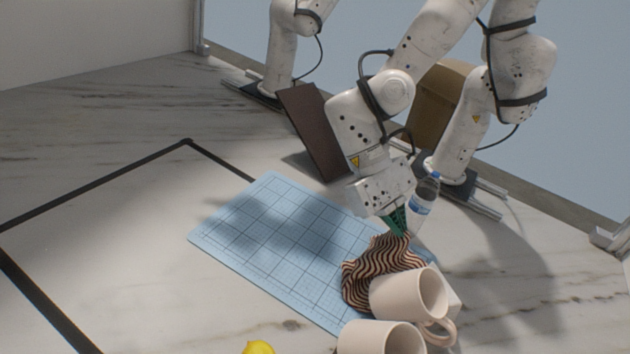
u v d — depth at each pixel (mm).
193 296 581
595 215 2512
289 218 769
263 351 483
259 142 992
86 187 723
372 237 744
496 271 771
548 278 786
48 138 822
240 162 900
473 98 858
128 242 638
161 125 961
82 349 481
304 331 571
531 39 707
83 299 538
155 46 1291
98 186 733
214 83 1235
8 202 652
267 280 631
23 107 899
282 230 737
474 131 885
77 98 983
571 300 745
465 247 814
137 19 1180
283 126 1091
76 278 562
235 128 1025
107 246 622
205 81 1233
